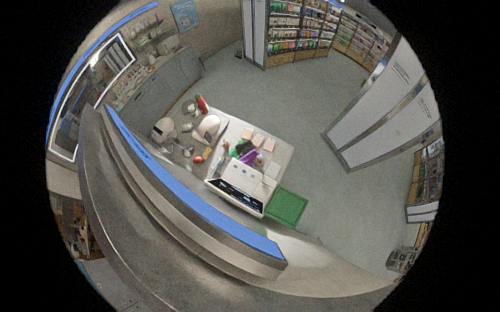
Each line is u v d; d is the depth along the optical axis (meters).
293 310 0.077
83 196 0.074
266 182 0.786
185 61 1.639
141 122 1.557
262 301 0.099
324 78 2.190
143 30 0.761
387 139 0.691
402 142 0.495
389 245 0.864
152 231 0.147
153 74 1.277
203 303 0.066
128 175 0.242
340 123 1.286
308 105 1.931
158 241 0.135
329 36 1.753
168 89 1.723
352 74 2.349
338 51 2.902
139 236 0.112
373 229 1.155
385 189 1.340
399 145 0.545
